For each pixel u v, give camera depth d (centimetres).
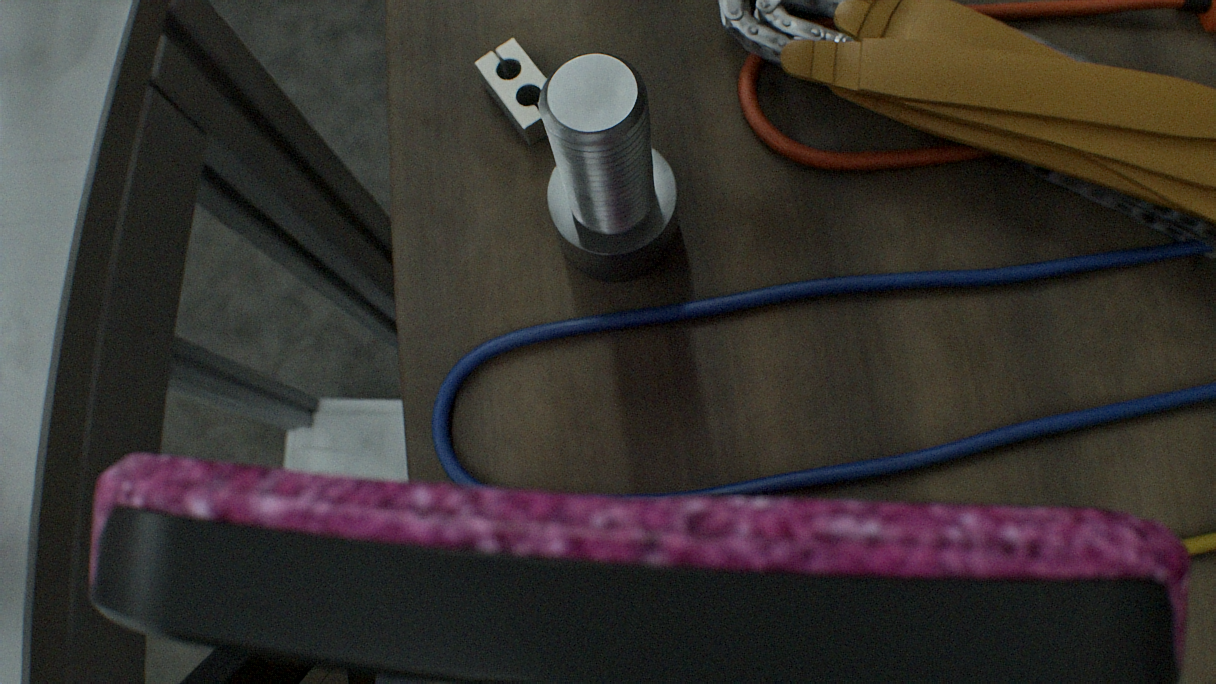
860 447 19.1
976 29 19.5
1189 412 18.7
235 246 118.7
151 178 21.8
